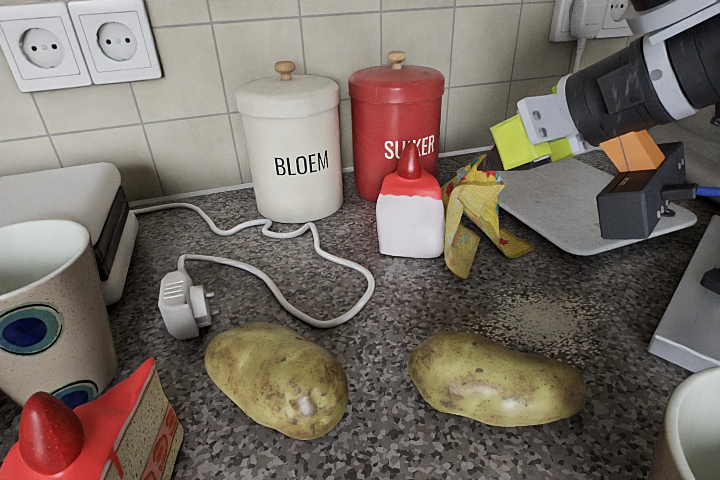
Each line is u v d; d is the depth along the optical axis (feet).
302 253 1.423
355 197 1.763
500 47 1.921
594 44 2.058
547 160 1.074
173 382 0.984
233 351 0.881
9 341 0.755
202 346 1.078
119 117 1.603
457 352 0.824
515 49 1.948
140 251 1.470
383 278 1.291
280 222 1.607
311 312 1.173
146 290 1.282
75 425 0.595
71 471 0.584
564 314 1.128
